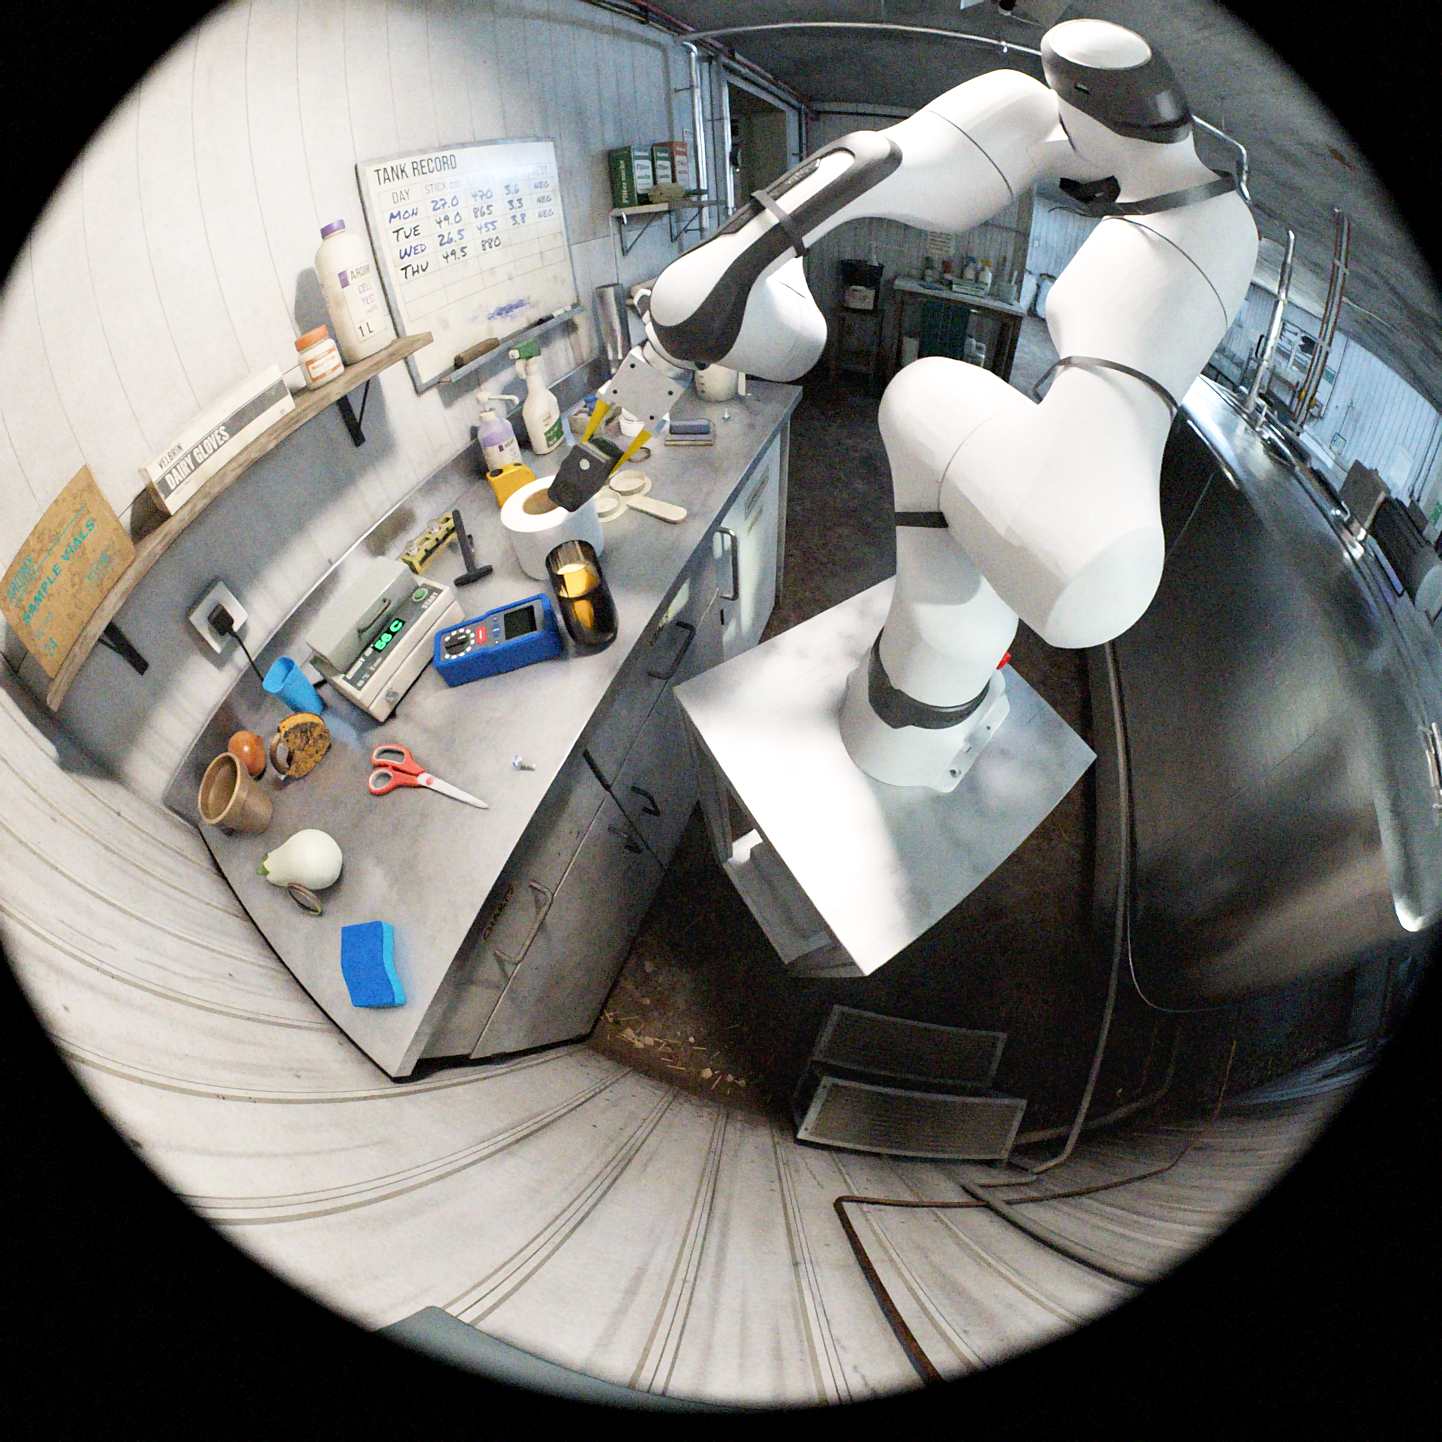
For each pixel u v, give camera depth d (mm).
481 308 832
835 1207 309
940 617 341
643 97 926
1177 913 485
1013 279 2446
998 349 2983
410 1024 327
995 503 233
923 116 216
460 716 598
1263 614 467
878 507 2336
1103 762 957
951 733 423
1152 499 183
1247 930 308
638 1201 260
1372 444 1326
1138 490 181
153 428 305
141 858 234
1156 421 180
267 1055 172
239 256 320
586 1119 448
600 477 592
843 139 235
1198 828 517
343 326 494
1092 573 188
